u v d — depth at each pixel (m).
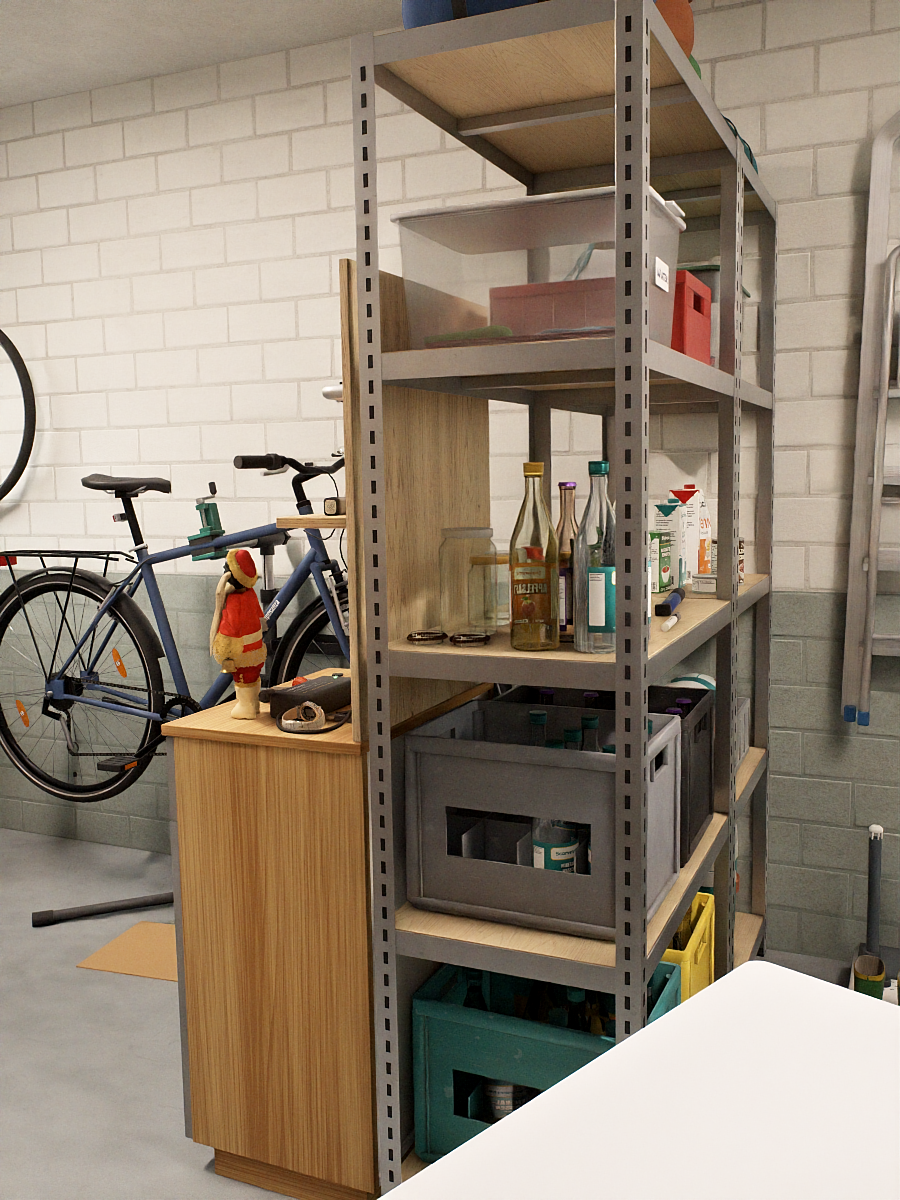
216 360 3.386
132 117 3.413
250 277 3.303
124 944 2.976
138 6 2.865
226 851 1.890
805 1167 0.804
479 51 1.624
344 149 3.127
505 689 2.629
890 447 2.627
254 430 3.358
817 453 2.695
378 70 1.665
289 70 3.172
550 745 1.712
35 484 3.744
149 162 3.405
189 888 1.933
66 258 3.579
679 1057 0.958
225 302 3.349
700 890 2.418
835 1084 0.912
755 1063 0.946
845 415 2.658
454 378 1.963
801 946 2.849
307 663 3.373
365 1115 1.832
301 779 1.809
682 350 1.889
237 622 1.889
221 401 3.395
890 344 2.516
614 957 1.620
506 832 1.830
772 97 2.645
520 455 3.014
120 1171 2.009
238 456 2.523
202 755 1.888
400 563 1.867
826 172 2.615
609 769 1.634
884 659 2.686
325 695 1.951
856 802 2.750
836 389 2.660
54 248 3.596
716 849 2.139
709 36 2.689
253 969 1.895
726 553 2.234
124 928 3.091
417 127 3.028
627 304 1.470
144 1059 2.394
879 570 2.596
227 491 3.424
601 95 1.825
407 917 1.779
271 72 3.195
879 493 2.558
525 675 1.594
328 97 3.129
